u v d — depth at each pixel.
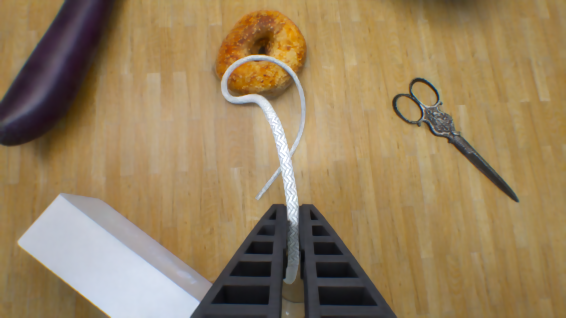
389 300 0.316
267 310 0.077
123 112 0.326
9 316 0.284
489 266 0.331
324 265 0.095
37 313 0.287
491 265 0.332
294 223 0.119
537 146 0.361
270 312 0.077
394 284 0.319
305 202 0.326
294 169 0.331
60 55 0.290
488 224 0.339
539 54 0.383
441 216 0.336
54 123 0.294
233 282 0.086
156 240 0.307
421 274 0.324
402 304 0.317
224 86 0.241
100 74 0.331
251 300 0.088
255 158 0.330
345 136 0.343
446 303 0.321
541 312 0.327
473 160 0.348
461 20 0.382
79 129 0.319
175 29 0.347
